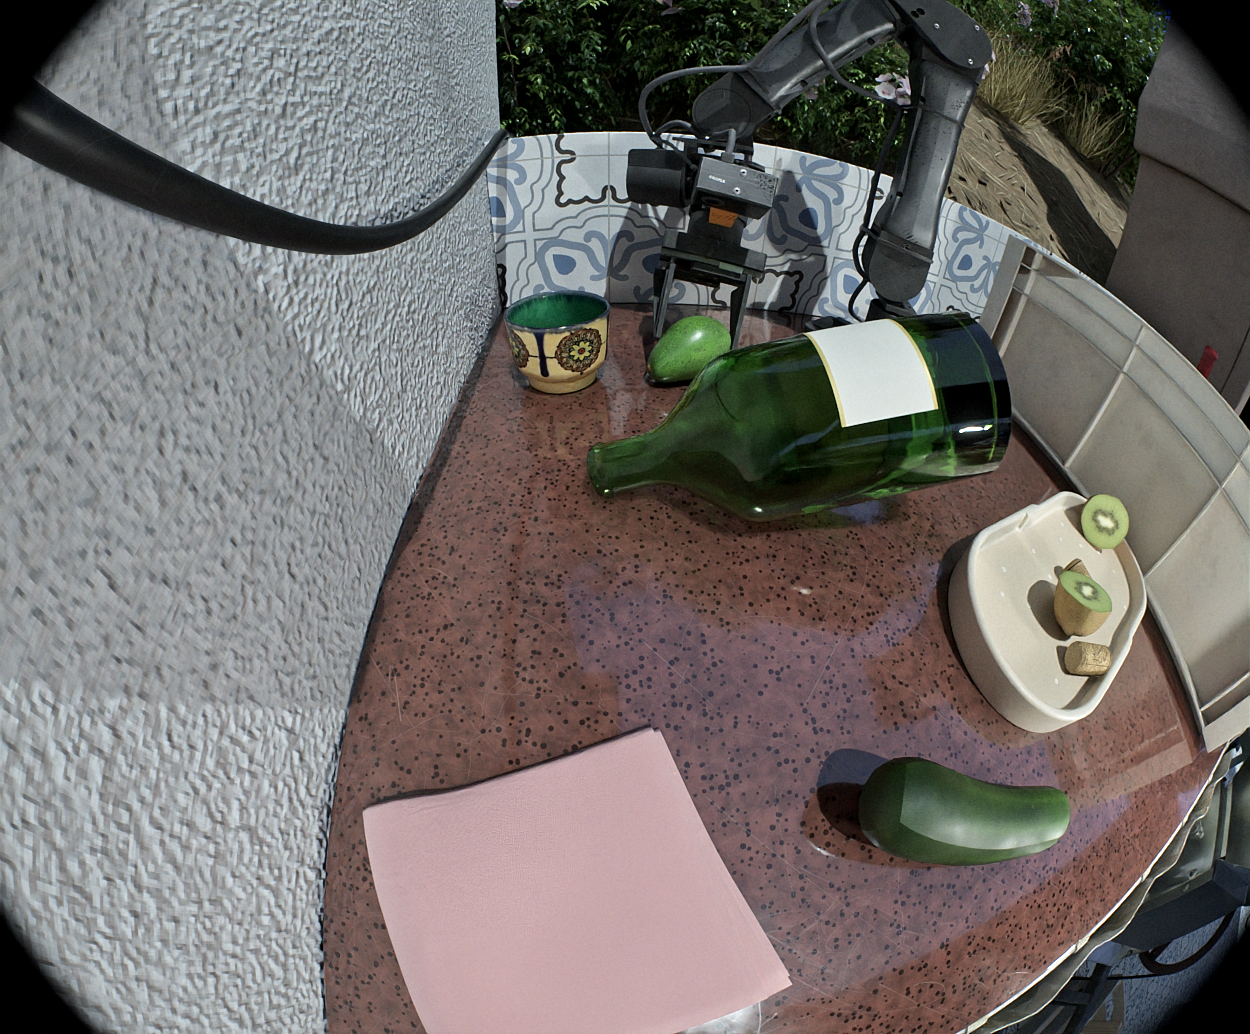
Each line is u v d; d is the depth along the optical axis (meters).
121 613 0.064
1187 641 0.149
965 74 0.148
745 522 0.283
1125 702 0.161
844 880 0.138
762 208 0.285
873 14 0.143
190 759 0.080
